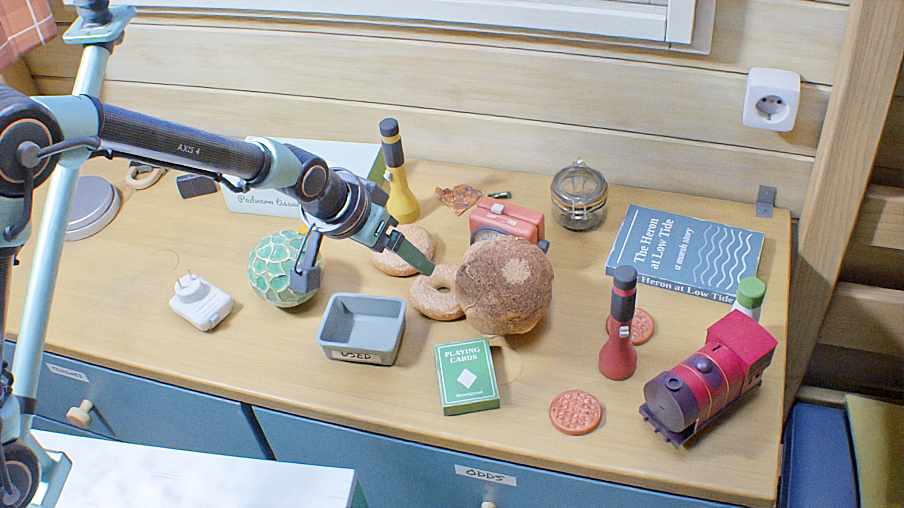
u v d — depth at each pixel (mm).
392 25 1146
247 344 1071
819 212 1066
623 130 1167
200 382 1037
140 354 1072
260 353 1059
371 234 847
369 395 1002
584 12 1002
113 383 1122
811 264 1133
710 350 899
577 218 1118
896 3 835
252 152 703
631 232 1133
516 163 1263
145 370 1061
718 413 909
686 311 1054
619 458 917
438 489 1055
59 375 1165
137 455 936
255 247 1069
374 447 1022
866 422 1216
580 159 1172
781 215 1159
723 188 1184
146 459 932
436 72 1183
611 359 971
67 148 515
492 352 1033
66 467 753
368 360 1023
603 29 1011
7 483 557
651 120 1138
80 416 1168
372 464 1057
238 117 1358
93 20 776
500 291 964
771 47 1006
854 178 1012
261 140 728
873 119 945
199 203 1273
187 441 1183
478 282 972
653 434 934
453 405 961
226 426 1105
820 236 1094
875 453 1168
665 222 1141
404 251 899
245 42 1239
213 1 1144
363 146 1239
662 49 1055
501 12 1034
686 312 1052
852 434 1229
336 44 1196
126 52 1321
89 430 1282
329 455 1074
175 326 1101
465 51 1144
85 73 775
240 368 1044
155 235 1231
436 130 1261
